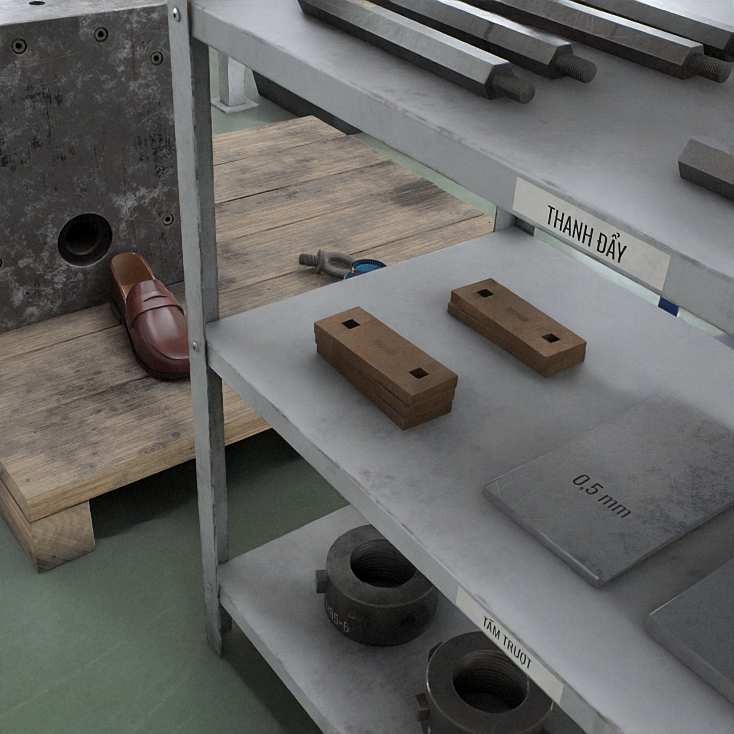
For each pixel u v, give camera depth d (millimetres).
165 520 1604
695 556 857
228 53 861
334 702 1169
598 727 728
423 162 690
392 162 2458
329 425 982
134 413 1585
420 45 754
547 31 865
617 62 803
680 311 2228
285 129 2600
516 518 878
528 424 999
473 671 1169
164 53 1682
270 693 1342
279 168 2394
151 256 1864
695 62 761
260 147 2494
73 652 1382
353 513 1435
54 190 1683
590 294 1220
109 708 1311
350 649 1234
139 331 1684
